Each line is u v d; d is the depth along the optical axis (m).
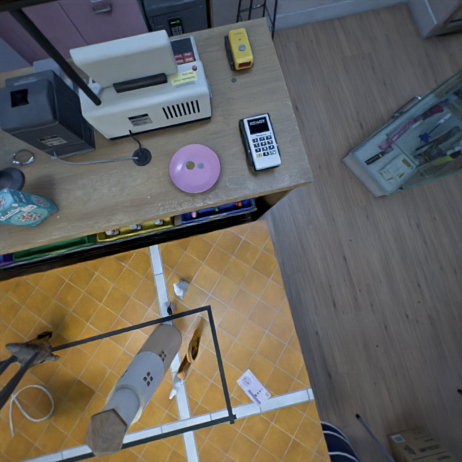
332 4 1.508
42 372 0.621
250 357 0.618
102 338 0.632
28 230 0.466
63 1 0.943
